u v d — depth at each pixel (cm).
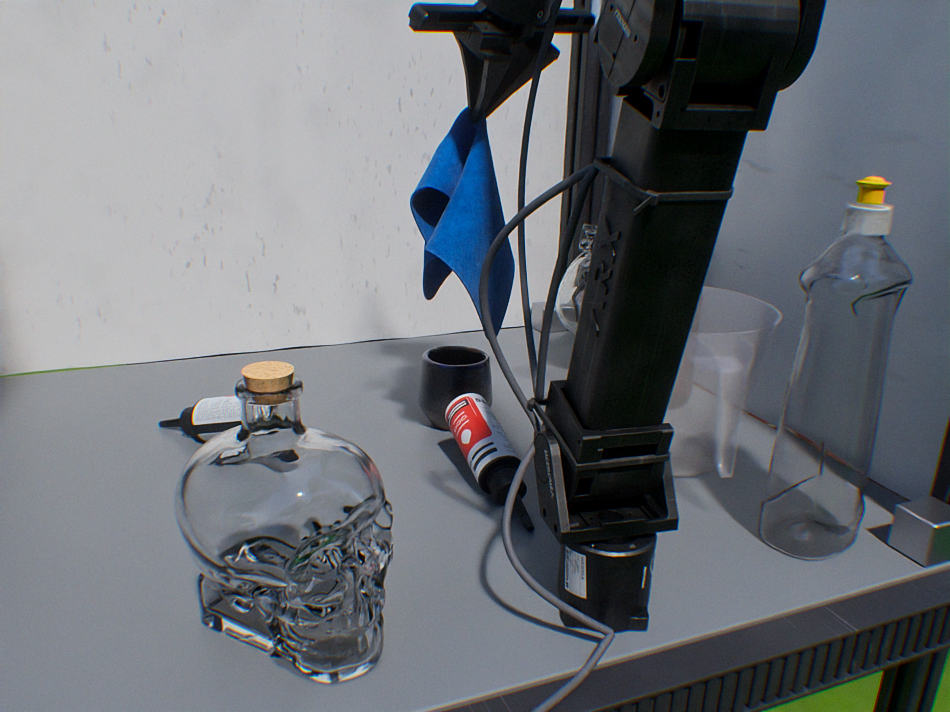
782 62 36.7
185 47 88.9
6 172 86.4
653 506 52.6
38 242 89.8
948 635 57.6
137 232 92.9
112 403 85.5
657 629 52.1
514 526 63.8
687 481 71.8
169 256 95.2
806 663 52.0
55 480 69.0
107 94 87.4
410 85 99.2
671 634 51.6
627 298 43.1
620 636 51.3
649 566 51.3
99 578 55.7
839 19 71.2
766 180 81.5
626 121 40.8
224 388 90.4
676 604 54.7
